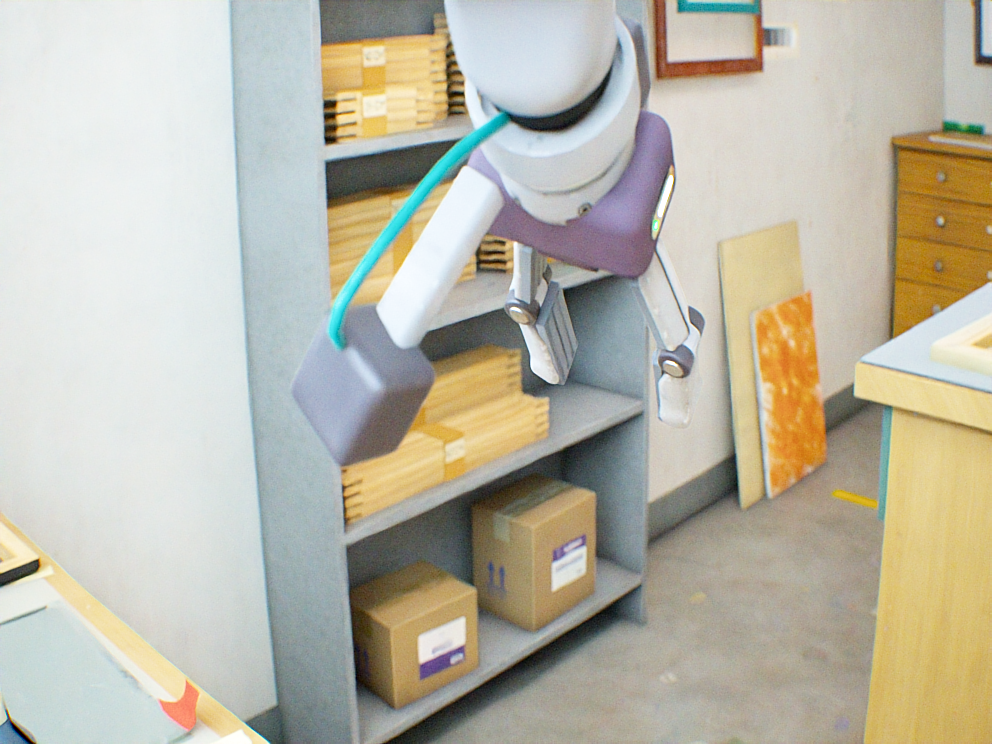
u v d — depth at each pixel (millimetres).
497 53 262
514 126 289
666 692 2639
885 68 4229
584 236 309
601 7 260
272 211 2105
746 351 3555
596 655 2813
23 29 1799
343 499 2217
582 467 2996
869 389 1495
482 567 2739
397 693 2366
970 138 4226
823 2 3790
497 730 2531
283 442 2215
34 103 1840
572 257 321
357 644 2447
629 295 2778
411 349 277
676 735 2474
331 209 2204
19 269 1869
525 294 374
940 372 1439
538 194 298
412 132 2147
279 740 2445
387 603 2429
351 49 2173
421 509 2293
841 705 2523
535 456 2528
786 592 3050
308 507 2190
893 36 4258
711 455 3605
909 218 4326
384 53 2232
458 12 260
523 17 254
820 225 3956
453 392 2513
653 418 3334
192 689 765
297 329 2110
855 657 2710
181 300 2133
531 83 263
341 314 257
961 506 1447
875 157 4243
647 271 335
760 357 3578
